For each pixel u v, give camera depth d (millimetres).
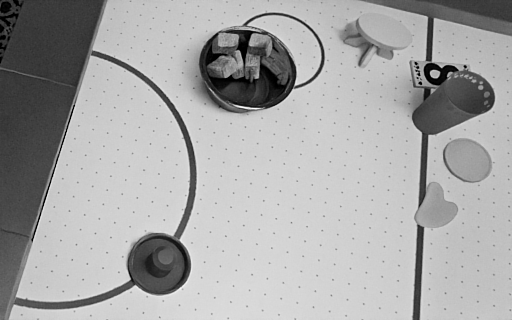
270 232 764
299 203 781
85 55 816
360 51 876
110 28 870
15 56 810
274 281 740
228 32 806
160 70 847
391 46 815
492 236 776
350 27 891
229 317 721
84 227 755
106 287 727
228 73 788
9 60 807
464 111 736
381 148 817
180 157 798
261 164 799
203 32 875
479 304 742
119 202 769
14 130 768
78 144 798
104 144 799
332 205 782
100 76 839
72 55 815
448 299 742
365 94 849
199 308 723
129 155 795
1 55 1727
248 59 817
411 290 744
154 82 839
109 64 847
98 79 837
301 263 750
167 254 680
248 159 801
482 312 738
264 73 848
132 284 730
